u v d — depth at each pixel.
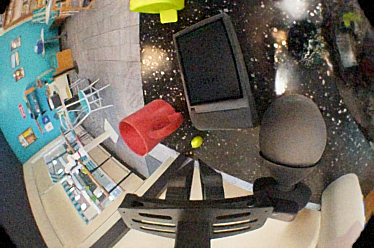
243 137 0.230
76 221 1.636
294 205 0.109
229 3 0.135
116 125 2.330
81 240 1.285
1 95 1.045
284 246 0.167
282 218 0.104
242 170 0.266
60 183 2.240
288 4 0.091
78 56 2.117
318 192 0.171
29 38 1.414
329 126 0.127
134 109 1.757
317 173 0.163
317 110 0.116
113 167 2.927
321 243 0.062
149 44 0.238
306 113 0.115
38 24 1.460
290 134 0.121
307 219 0.207
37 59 2.028
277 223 0.233
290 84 0.147
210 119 0.181
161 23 0.202
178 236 0.083
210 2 0.146
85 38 1.690
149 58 0.255
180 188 0.132
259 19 0.127
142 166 2.577
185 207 0.095
